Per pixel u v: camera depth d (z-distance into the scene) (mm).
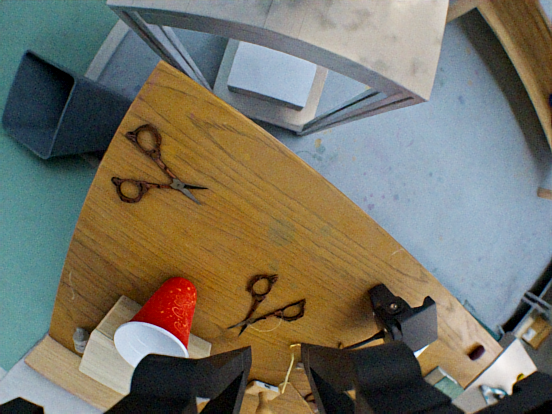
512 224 1388
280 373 347
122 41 880
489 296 1599
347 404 71
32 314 312
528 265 1570
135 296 283
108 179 237
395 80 248
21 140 521
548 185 1325
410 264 302
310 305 306
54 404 225
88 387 281
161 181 243
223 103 226
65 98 724
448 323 355
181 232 262
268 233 270
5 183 469
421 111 1094
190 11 209
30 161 626
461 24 937
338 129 1101
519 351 471
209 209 257
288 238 274
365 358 52
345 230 277
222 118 230
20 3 349
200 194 251
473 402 536
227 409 73
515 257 1504
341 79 1028
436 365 398
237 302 295
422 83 250
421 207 1261
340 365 59
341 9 219
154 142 230
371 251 289
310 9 218
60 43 591
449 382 378
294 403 382
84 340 280
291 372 348
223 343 316
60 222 556
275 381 353
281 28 224
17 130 539
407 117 1101
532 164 1248
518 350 466
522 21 712
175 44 360
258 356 329
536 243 1500
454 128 1132
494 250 1439
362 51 236
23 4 360
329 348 91
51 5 447
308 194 260
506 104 1099
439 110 1096
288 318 304
